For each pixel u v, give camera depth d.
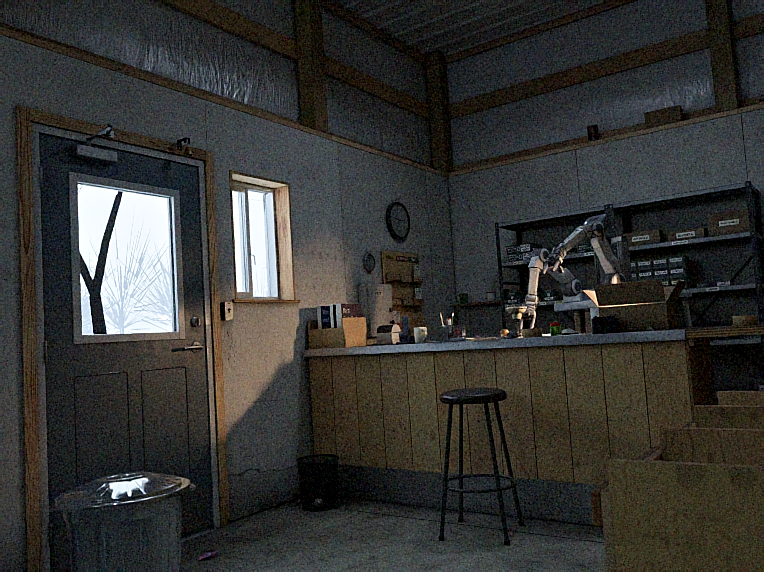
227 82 4.277
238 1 4.408
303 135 4.551
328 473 3.880
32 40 3.049
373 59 5.662
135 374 3.331
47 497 2.911
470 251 6.019
